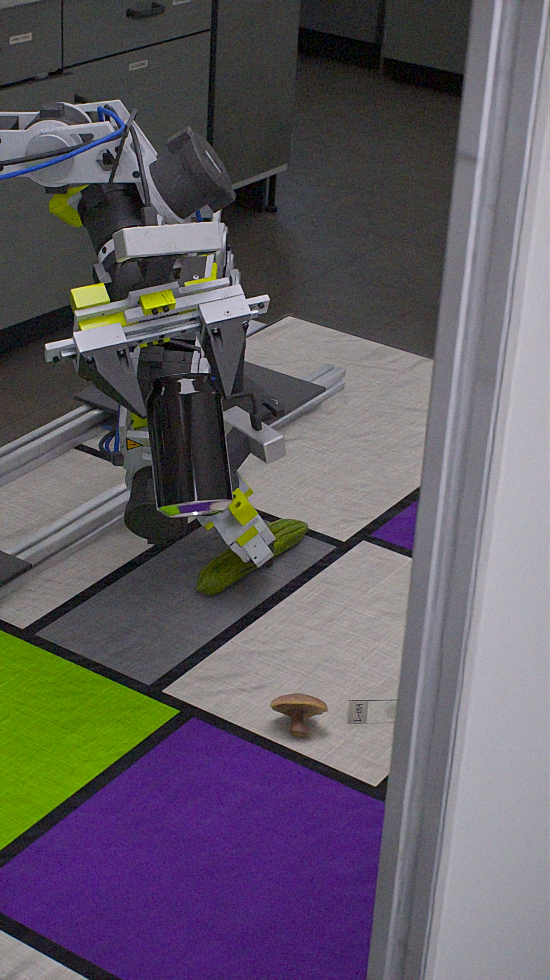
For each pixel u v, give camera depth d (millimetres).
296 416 2186
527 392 672
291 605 1790
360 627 1760
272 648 1716
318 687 1660
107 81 4082
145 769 1532
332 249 4994
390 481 2050
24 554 1793
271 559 1812
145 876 1407
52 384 4068
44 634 1716
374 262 4917
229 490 1463
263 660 1696
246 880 1409
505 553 706
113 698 1626
